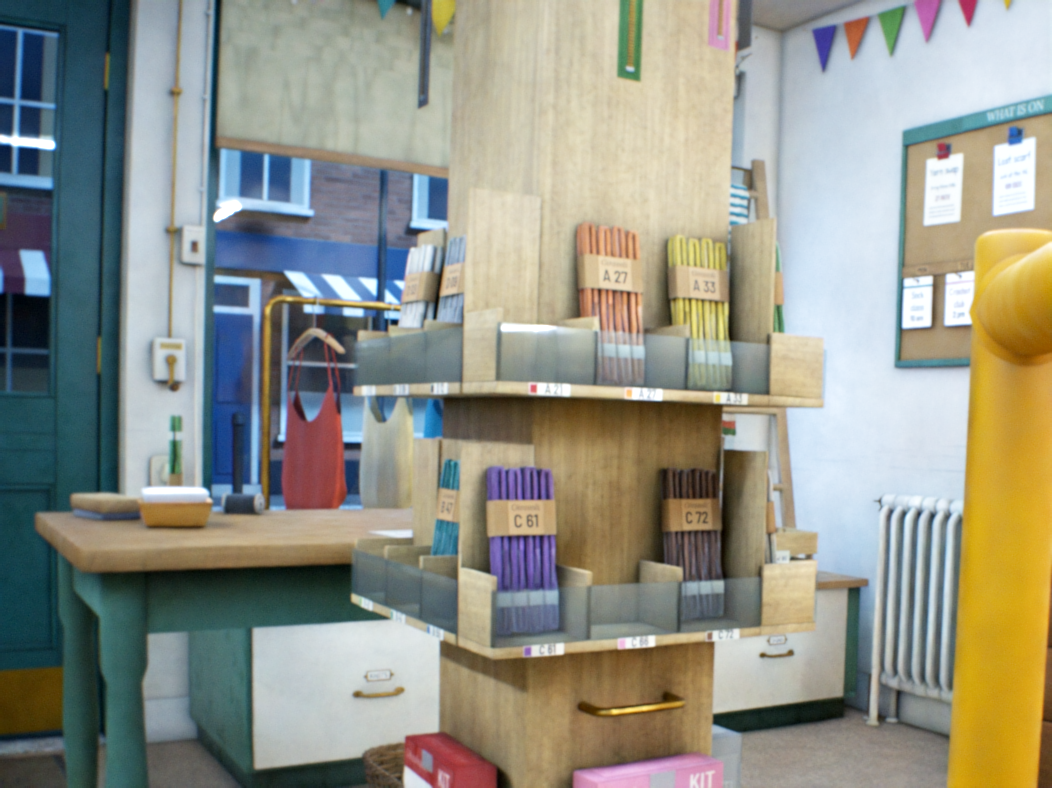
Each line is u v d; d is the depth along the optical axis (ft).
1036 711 3.423
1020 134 10.943
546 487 3.679
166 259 10.288
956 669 3.497
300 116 10.960
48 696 10.405
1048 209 10.718
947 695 11.457
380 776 6.114
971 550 3.426
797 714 12.185
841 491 13.171
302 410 10.297
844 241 13.055
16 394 10.082
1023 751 3.405
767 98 13.827
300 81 10.929
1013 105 10.979
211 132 10.784
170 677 10.589
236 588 4.835
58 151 10.099
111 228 10.354
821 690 12.128
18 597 10.250
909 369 12.279
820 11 13.089
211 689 9.900
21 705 10.278
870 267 12.725
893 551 11.933
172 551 4.541
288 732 9.086
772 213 13.998
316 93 11.024
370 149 11.369
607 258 3.725
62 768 9.545
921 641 11.697
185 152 10.295
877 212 12.617
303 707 9.140
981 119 11.306
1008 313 3.048
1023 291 2.870
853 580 12.206
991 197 11.269
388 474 10.161
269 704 8.987
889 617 11.988
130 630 4.557
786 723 12.112
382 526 5.725
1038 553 3.371
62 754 9.991
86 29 10.120
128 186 10.153
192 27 10.222
